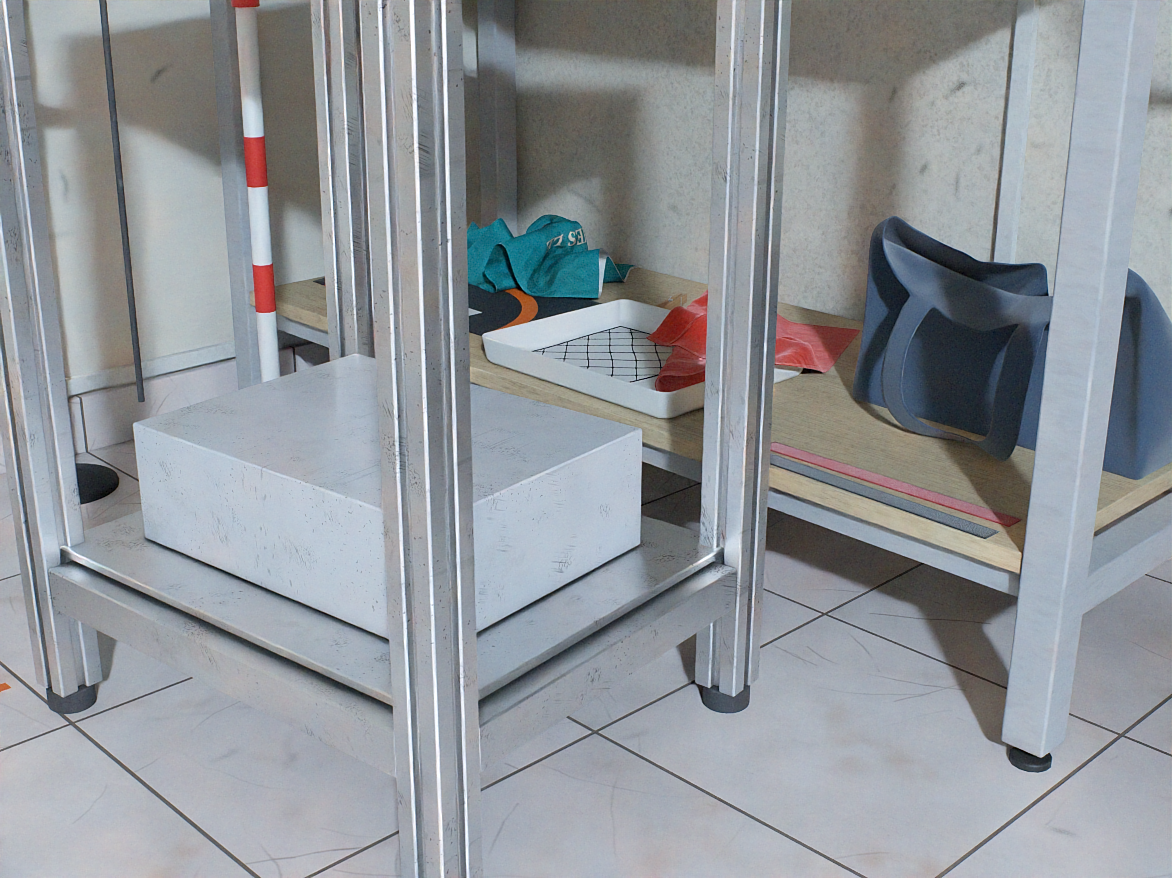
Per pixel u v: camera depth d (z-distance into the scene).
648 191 1.966
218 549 1.147
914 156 1.658
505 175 2.091
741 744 1.202
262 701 1.040
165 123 1.793
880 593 1.462
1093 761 1.177
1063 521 1.083
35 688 1.276
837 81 1.708
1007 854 1.062
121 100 1.746
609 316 1.685
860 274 1.751
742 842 1.076
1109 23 0.967
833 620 1.408
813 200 1.775
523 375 1.525
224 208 1.830
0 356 1.134
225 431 1.157
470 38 2.086
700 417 1.407
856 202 1.730
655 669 1.318
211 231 1.876
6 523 1.610
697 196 1.906
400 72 0.793
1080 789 1.140
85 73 1.706
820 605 1.437
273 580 1.113
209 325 1.908
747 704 1.254
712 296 1.135
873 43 1.661
